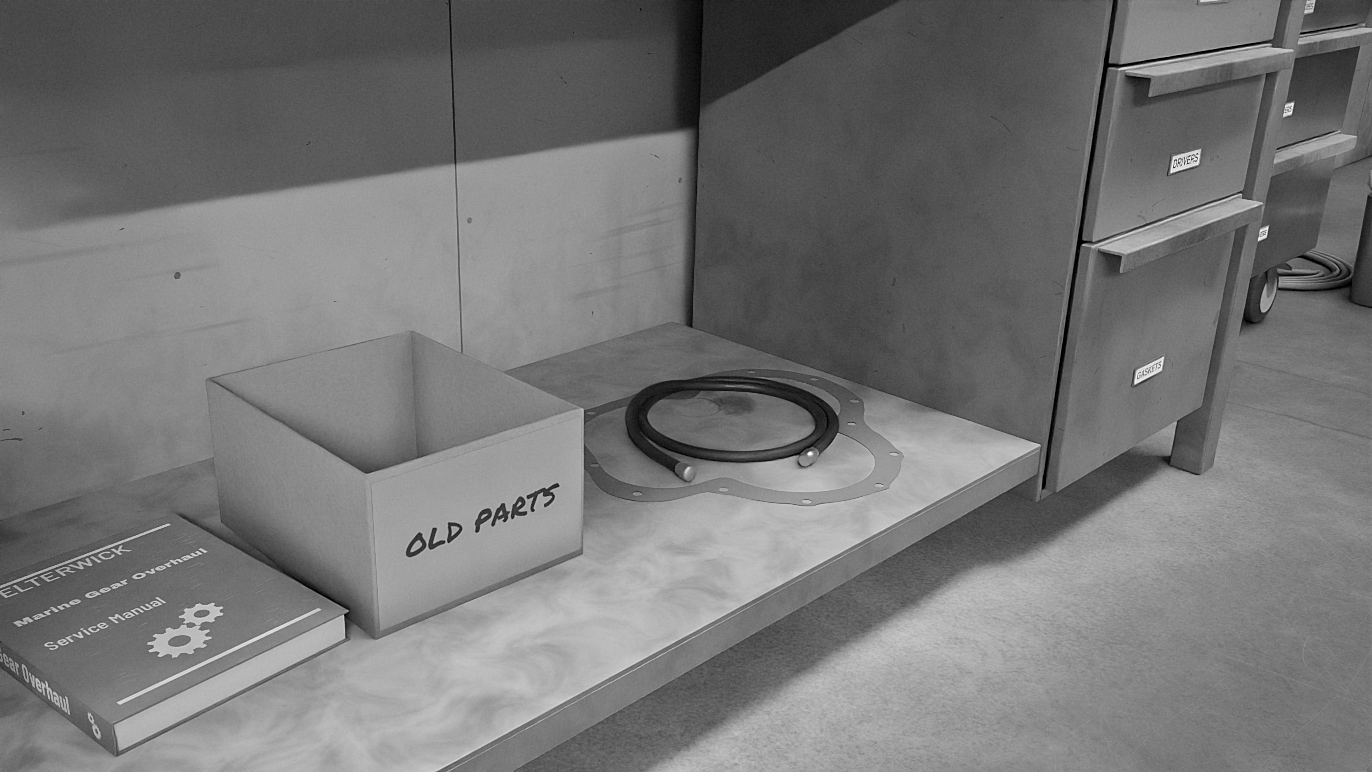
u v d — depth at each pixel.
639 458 1.522
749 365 1.830
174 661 1.054
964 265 1.614
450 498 1.158
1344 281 2.937
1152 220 1.604
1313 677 1.460
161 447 1.498
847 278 1.748
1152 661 1.478
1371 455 2.051
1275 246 2.449
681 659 1.170
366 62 1.554
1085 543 1.742
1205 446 1.941
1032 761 1.301
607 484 1.452
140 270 1.423
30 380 1.370
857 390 1.751
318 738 1.013
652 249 2.003
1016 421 1.616
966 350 1.642
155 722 1.009
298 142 1.518
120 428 1.456
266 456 1.222
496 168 1.739
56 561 1.200
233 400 1.247
